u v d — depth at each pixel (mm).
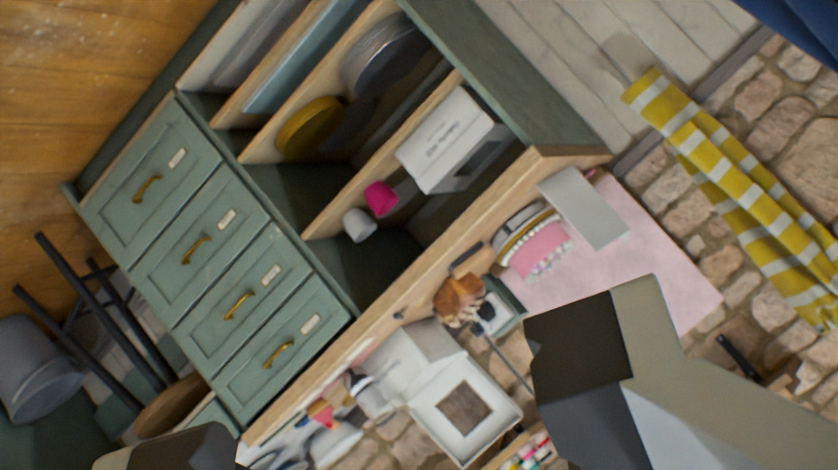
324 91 2772
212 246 2819
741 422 91
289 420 2842
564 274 2990
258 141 2755
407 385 2847
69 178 3035
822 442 85
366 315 2629
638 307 110
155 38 2767
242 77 2961
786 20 2633
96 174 3034
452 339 3028
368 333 2653
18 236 3102
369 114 3071
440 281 2738
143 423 3055
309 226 2713
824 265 2759
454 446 3091
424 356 2823
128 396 3186
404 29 2663
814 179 2854
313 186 2996
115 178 2923
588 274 2962
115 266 3211
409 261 3090
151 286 2902
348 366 2811
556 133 2672
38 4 2356
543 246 2673
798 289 2776
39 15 2387
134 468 121
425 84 3180
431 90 3173
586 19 3014
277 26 2866
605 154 2894
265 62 2728
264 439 2833
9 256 3159
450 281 2739
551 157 2476
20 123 2665
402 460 3430
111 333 3094
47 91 2634
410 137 2626
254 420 2871
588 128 2977
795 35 2636
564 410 104
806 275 2779
